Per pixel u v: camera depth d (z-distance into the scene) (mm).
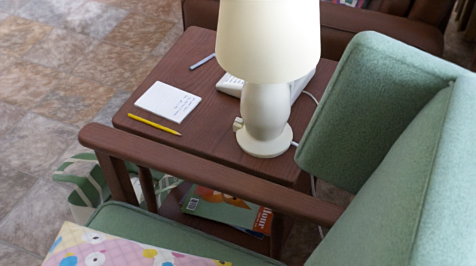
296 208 1026
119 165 1236
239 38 904
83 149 1981
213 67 1366
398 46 671
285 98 1063
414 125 650
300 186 1631
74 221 1762
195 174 1088
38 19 2561
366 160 796
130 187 1306
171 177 1764
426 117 627
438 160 545
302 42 910
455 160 543
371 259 530
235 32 904
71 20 2553
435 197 512
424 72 663
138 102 1271
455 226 492
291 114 1242
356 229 666
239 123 1186
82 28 2507
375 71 678
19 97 2184
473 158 549
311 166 861
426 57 668
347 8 1518
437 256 469
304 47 920
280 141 1152
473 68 2132
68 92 2200
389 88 686
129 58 2347
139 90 1311
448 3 1423
